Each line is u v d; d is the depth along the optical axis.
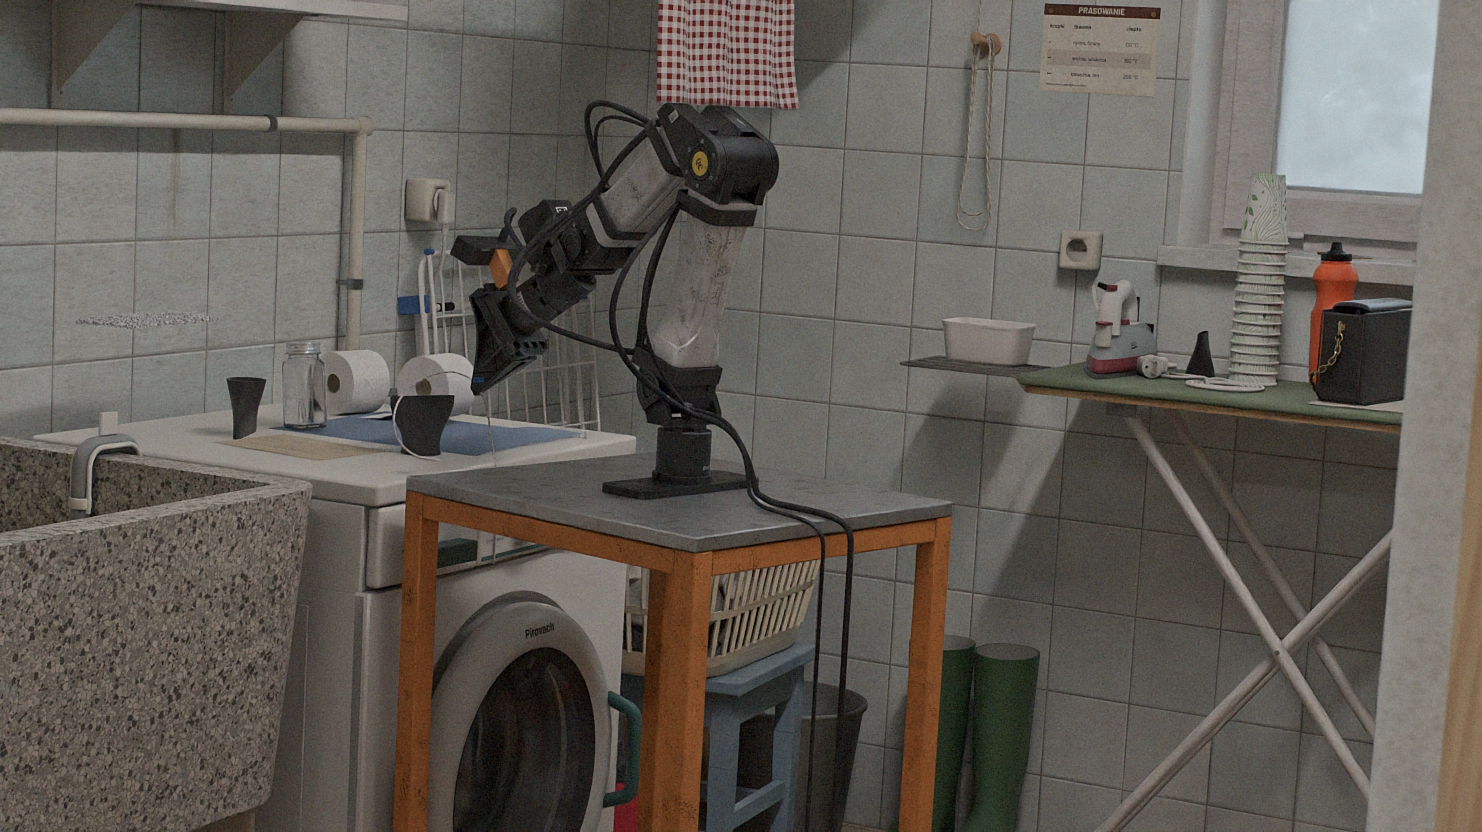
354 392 3.379
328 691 2.891
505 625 3.063
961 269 4.455
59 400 3.229
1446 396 0.619
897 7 4.467
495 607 3.119
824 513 2.710
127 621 2.486
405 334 3.918
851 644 4.614
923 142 4.466
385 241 3.844
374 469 2.949
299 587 2.897
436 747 2.955
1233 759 4.309
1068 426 4.391
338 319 3.755
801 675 4.158
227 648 2.641
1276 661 3.938
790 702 4.146
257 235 3.560
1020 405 4.427
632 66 4.470
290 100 3.596
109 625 2.463
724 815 3.913
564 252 2.930
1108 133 4.313
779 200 4.602
